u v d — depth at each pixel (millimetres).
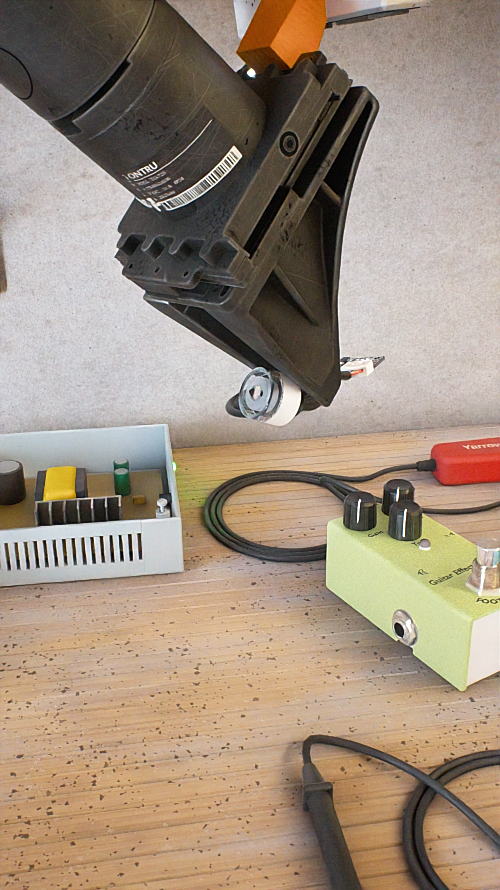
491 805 389
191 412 701
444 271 690
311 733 429
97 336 667
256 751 419
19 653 485
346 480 654
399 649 484
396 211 666
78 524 529
